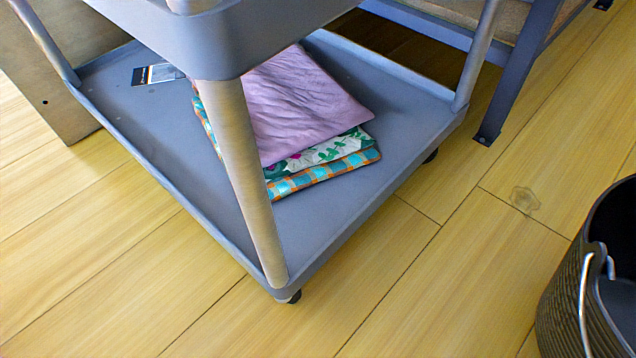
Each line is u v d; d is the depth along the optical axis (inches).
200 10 6.44
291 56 27.35
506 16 26.67
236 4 6.70
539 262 24.10
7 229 27.06
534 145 30.33
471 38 26.35
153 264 24.95
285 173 20.60
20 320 22.89
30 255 25.67
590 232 19.50
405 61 37.98
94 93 27.14
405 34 41.08
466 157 29.78
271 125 22.94
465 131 31.57
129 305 23.25
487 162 29.39
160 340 21.89
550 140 30.62
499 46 25.60
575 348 16.23
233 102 8.20
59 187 29.33
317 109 23.65
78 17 27.23
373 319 22.25
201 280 24.14
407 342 21.38
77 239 26.33
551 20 22.07
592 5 43.60
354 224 19.06
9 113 35.17
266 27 7.54
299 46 29.21
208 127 23.61
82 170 30.36
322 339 21.64
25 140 32.80
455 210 26.82
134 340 21.93
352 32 41.67
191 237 26.14
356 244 25.38
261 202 11.36
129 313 22.94
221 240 18.48
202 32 6.70
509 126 31.76
